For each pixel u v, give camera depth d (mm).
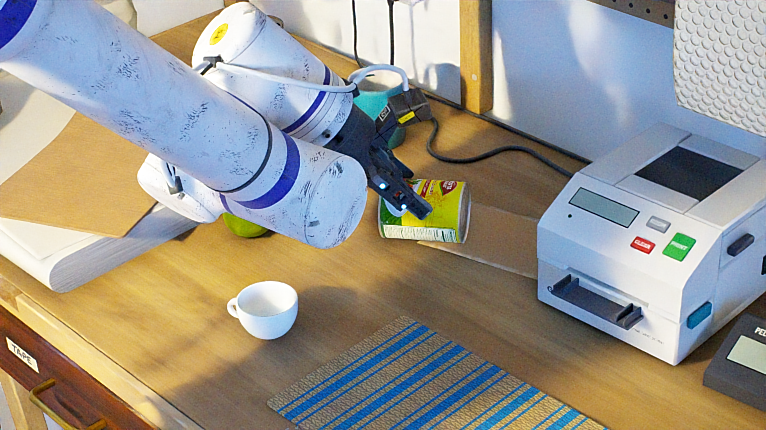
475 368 1478
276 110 1508
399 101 1608
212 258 1688
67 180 1759
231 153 1271
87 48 1085
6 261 1702
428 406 1428
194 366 1507
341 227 1409
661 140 1594
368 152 1595
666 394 1433
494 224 1725
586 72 1823
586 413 1413
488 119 1953
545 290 1557
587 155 1885
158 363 1515
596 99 1830
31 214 1693
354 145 1578
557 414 1408
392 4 1985
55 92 1109
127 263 1687
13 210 1703
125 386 1498
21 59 1054
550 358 1492
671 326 1439
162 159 1257
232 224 1692
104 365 1519
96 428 1580
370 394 1449
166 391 1472
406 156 1882
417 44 2056
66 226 1665
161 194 1475
